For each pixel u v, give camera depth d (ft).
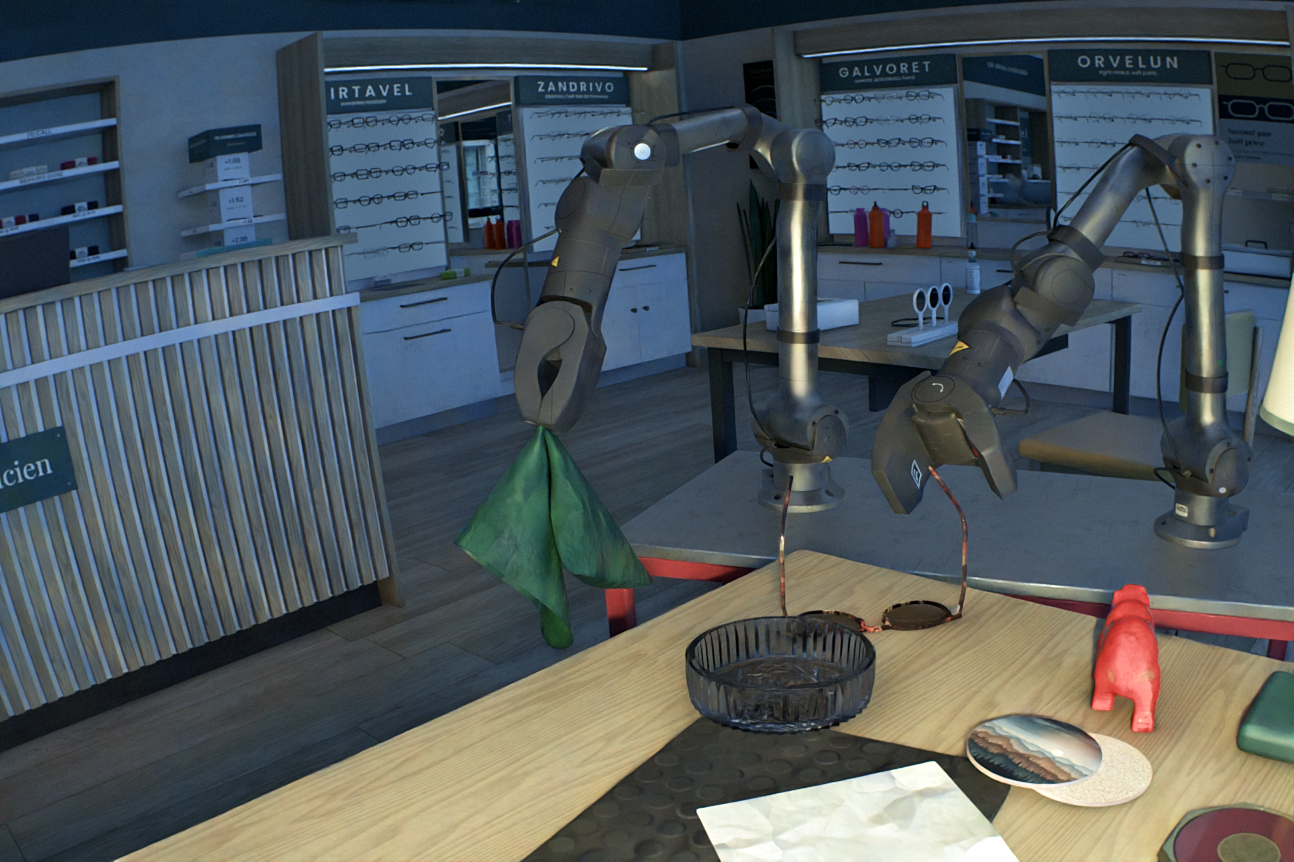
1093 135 14.092
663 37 18.435
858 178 17.229
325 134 12.661
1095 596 3.151
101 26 10.758
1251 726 1.885
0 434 5.956
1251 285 12.358
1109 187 3.003
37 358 6.048
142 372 6.711
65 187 11.172
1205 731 2.019
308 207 13.392
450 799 1.990
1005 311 3.065
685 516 4.060
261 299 7.376
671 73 17.175
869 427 14.183
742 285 20.069
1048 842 1.729
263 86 12.979
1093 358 14.441
